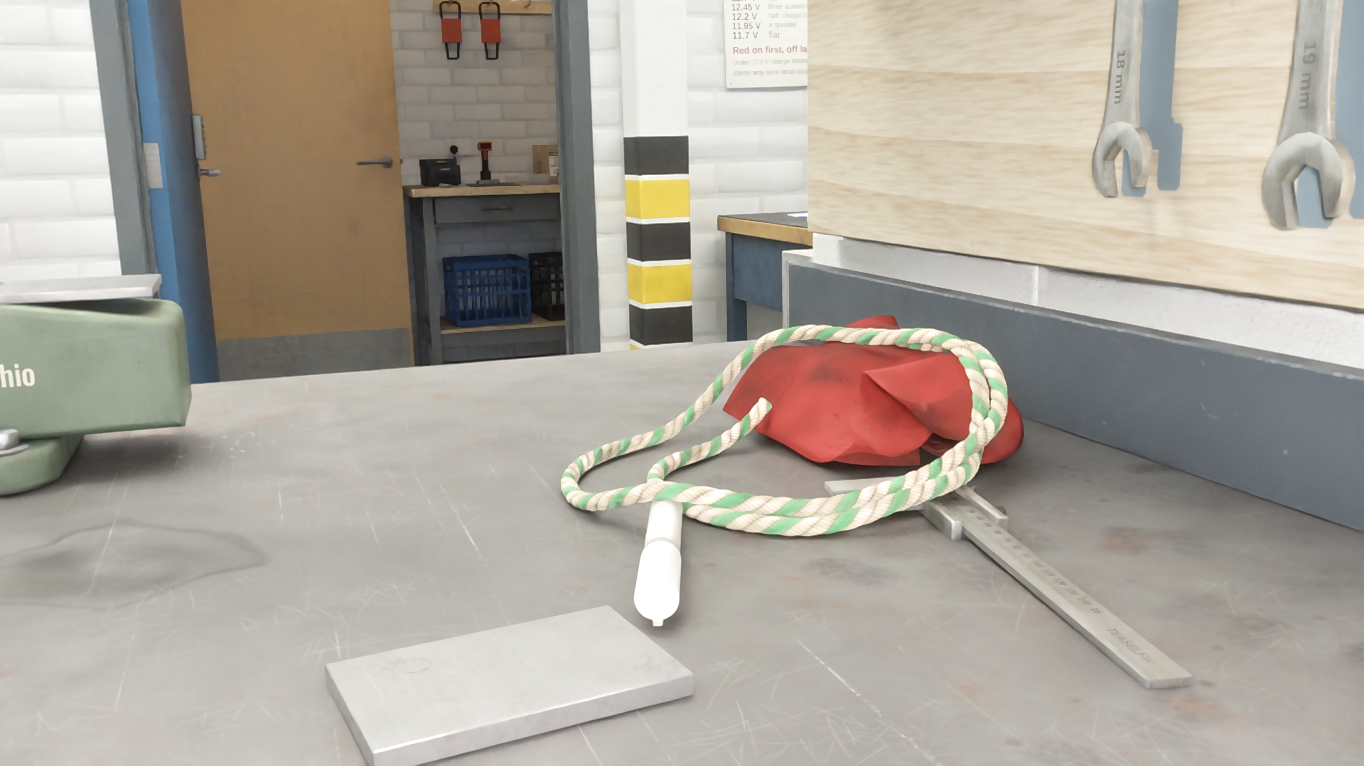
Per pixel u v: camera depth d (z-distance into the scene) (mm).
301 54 5277
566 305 3046
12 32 2489
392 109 5437
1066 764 354
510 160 6187
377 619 474
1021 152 756
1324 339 587
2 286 720
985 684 406
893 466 676
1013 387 792
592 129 2904
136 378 700
